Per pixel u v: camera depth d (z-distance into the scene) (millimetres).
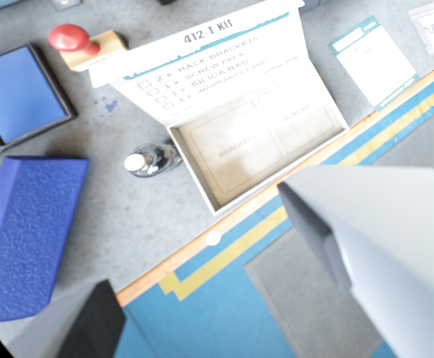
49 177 330
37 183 321
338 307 1176
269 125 446
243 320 1086
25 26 391
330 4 519
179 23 442
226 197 411
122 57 280
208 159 414
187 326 1039
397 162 1365
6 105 358
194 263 1079
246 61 378
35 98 367
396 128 1403
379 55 525
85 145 382
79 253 360
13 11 390
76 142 381
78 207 368
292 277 1152
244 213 415
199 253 1089
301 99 467
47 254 326
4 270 294
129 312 1004
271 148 440
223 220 407
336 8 520
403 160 1376
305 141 456
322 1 493
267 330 1100
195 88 361
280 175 438
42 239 323
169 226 389
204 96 380
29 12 395
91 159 381
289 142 449
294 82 470
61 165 339
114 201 379
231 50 351
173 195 397
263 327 1099
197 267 1079
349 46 512
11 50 372
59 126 379
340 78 495
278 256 1153
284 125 452
